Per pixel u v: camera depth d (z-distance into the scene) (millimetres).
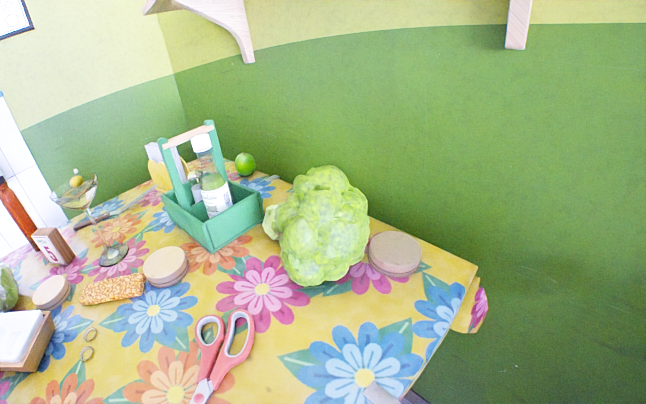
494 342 361
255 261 388
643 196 134
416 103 340
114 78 919
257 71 615
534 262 265
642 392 153
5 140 755
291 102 577
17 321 310
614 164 150
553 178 212
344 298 297
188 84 978
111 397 238
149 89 1020
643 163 127
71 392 244
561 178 204
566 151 190
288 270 293
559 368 255
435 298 258
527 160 234
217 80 790
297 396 213
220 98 832
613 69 124
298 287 329
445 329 229
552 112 188
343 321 271
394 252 310
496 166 274
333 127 512
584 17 126
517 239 280
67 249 478
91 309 362
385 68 352
